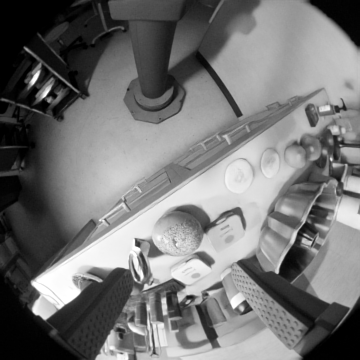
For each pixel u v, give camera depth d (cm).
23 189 58.5
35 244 66.4
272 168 20.9
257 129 21.4
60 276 13.9
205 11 71.2
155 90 63.6
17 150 37.5
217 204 19.7
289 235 14.1
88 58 60.4
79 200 83.2
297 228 12.8
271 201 22.7
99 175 85.6
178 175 35.2
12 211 48.4
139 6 8.5
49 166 70.2
